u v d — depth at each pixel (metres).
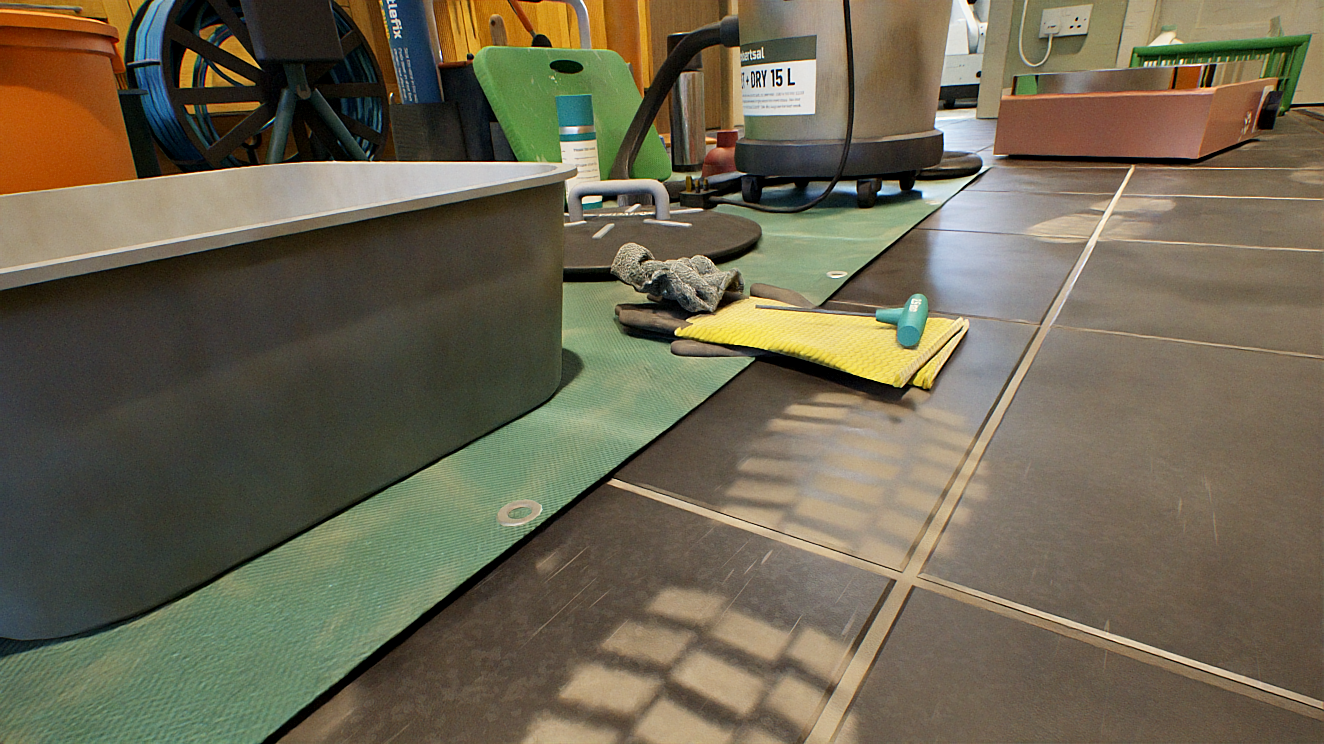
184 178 0.473
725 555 0.252
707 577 0.241
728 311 0.478
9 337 0.185
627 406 0.375
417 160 1.051
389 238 0.272
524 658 0.211
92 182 0.475
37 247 0.416
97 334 0.201
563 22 2.765
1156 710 0.181
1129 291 0.516
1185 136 1.118
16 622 0.220
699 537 0.263
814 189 1.102
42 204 0.415
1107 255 0.618
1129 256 0.610
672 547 0.259
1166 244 0.642
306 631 0.225
